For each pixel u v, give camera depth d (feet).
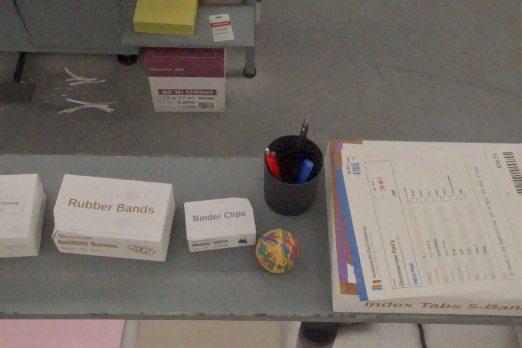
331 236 2.896
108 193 2.852
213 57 8.045
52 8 8.256
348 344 4.194
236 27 7.865
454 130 8.846
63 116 8.733
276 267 2.769
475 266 2.715
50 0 8.142
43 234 2.955
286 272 2.896
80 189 2.850
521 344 4.155
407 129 8.826
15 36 8.687
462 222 2.826
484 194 2.908
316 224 3.033
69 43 8.796
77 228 2.744
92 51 8.929
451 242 2.771
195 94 8.532
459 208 2.864
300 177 2.772
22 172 3.129
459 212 2.853
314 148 2.910
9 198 2.820
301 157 2.946
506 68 9.490
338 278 2.680
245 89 9.105
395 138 8.737
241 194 3.106
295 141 2.945
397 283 2.660
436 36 9.793
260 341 4.138
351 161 2.978
